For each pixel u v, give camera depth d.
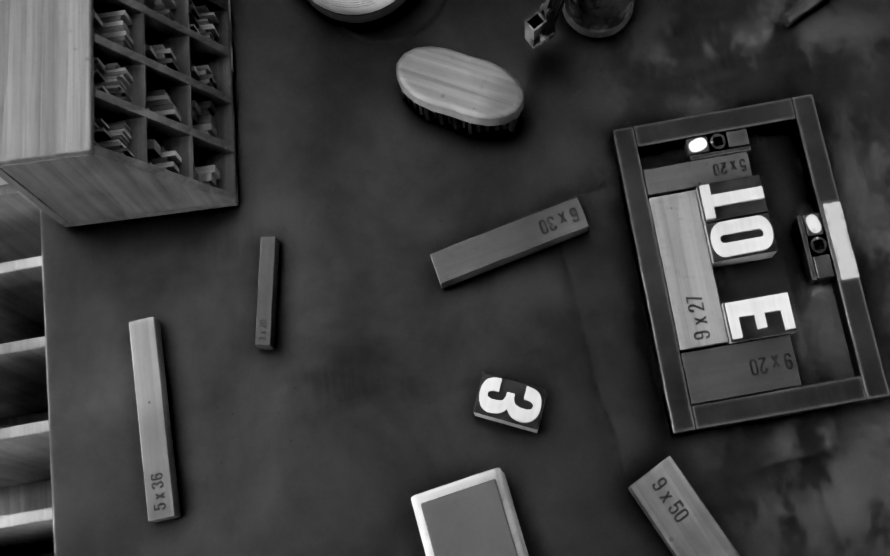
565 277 0.849
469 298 0.850
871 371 0.797
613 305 0.840
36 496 1.379
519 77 0.897
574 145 0.877
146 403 0.830
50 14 0.781
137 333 0.845
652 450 0.809
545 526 0.800
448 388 0.832
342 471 0.821
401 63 0.864
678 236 0.834
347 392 0.837
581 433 0.816
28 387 1.271
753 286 0.836
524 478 0.810
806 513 0.789
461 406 0.828
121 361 0.857
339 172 0.886
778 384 0.799
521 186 0.871
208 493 0.824
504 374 0.832
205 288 0.868
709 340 0.811
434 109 0.863
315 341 0.850
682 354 0.810
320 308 0.856
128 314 0.867
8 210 1.212
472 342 0.840
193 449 0.834
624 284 0.844
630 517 0.797
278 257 0.867
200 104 0.883
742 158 0.847
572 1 0.869
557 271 0.850
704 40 0.894
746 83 0.881
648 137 0.858
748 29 0.893
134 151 0.801
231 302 0.863
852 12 0.891
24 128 0.758
